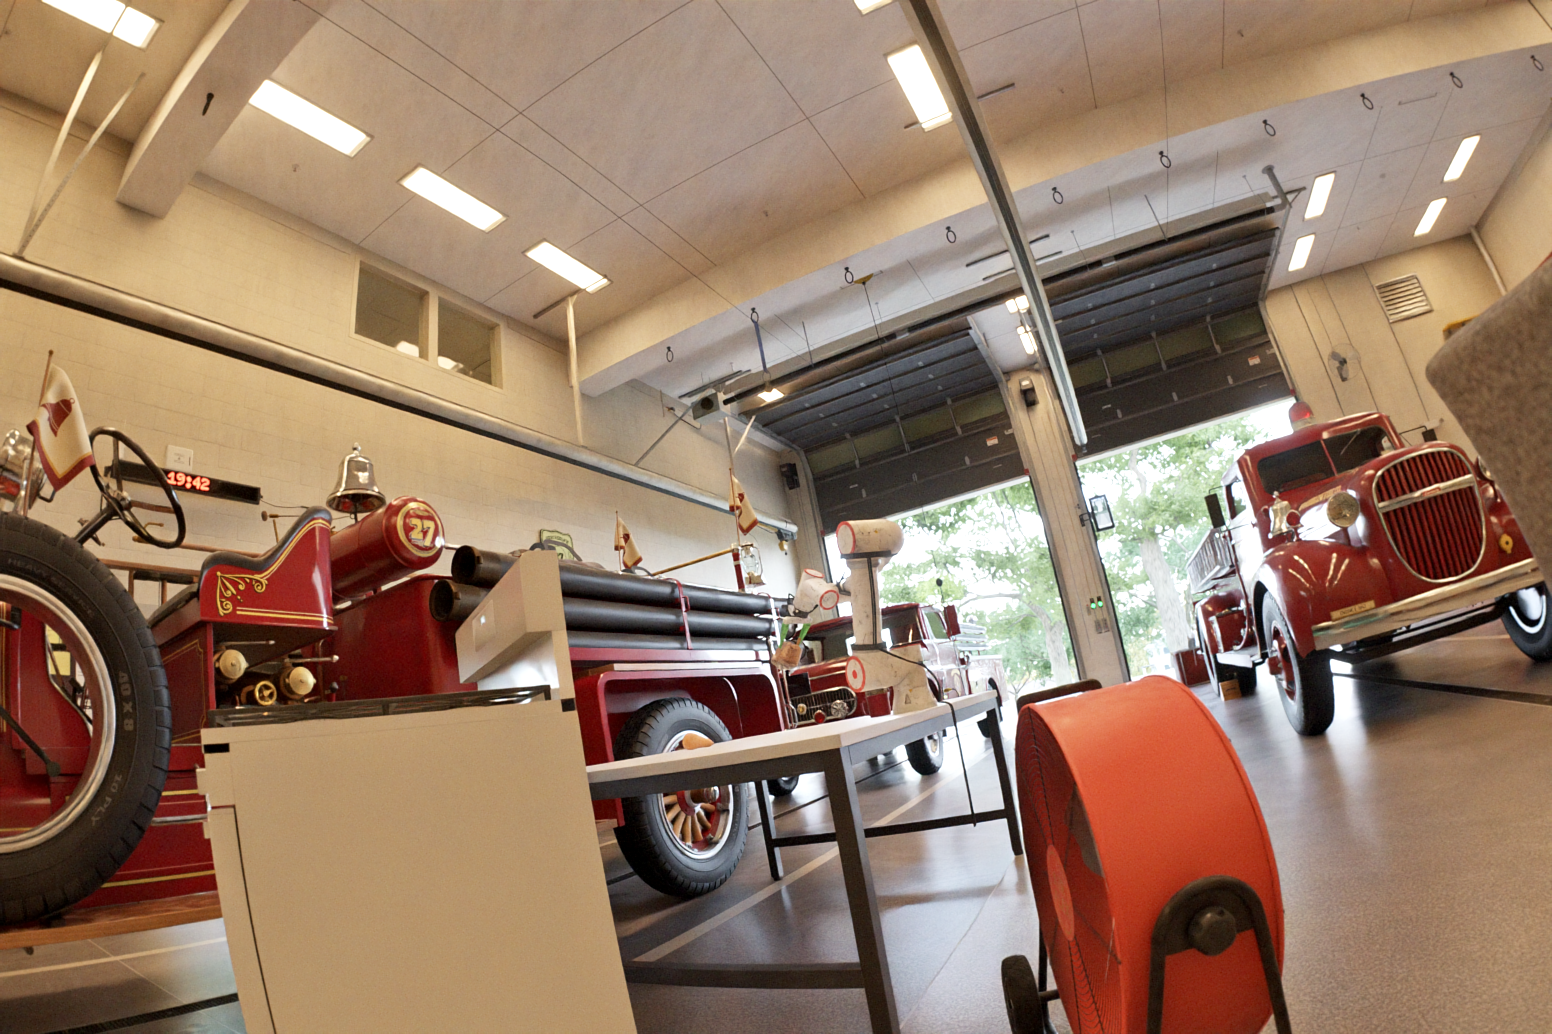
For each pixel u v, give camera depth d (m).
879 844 4.002
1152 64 6.105
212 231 5.246
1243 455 5.074
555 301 8.849
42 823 1.228
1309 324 10.909
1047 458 12.968
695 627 4.211
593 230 7.679
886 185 7.790
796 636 9.042
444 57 4.954
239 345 4.578
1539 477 0.475
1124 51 5.935
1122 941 0.779
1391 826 1.803
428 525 2.897
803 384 12.649
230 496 5.016
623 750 3.350
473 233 7.228
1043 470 13.024
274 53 3.780
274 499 5.502
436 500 7.209
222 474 5.085
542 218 7.283
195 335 4.259
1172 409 11.958
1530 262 7.880
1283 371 11.047
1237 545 5.517
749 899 3.217
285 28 3.627
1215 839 0.804
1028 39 5.780
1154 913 0.784
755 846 4.732
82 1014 1.672
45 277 3.187
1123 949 0.776
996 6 5.375
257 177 5.480
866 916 1.473
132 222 4.502
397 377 7.065
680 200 7.490
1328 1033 0.944
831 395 12.764
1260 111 5.929
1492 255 8.938
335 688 2.300
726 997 1.964
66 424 1.612
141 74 3.858
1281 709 5.067
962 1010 1.570
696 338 9.186
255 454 5.407
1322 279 10.796
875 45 5.748
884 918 2.520
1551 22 4.166
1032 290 6.082
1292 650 3.570
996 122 6.919
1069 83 6.383
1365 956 1.144
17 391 3.550
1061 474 12.860
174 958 2.577
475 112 5.635
